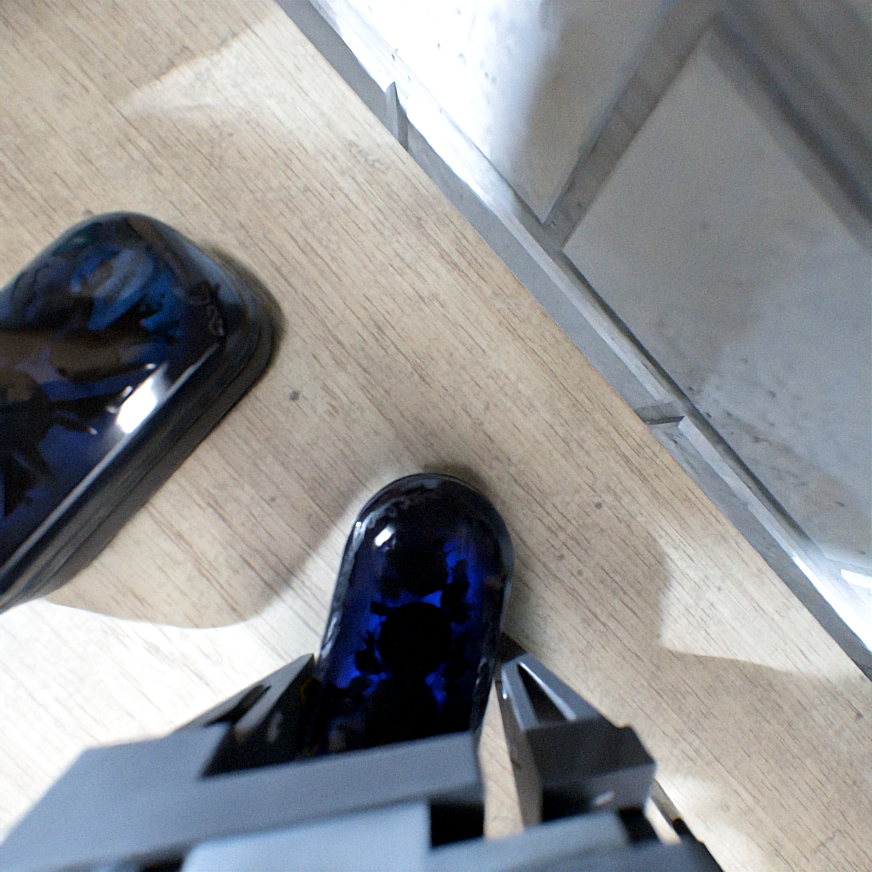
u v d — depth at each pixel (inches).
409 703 3.32
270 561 4.32
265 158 4.59
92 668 3.99
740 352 3.88
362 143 4.78
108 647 4.03
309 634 4.33
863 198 2.45
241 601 4.25
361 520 3.49
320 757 3.23
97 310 3.15
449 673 3.40
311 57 4.76
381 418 4.61
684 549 5.10
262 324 4.00
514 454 4.83
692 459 5.98
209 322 3.40
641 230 3.76
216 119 4.53
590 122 3.38
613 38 2.78
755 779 5.05
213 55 4.58
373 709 3.27
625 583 4.95
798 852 5.08
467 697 3.44
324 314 4.58
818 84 2.27
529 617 4.73
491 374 4.85
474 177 5.28
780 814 5.07
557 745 2.75
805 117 2.40
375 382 4.62
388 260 4.74
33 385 3.04
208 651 4.17
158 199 4.38
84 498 3.28
